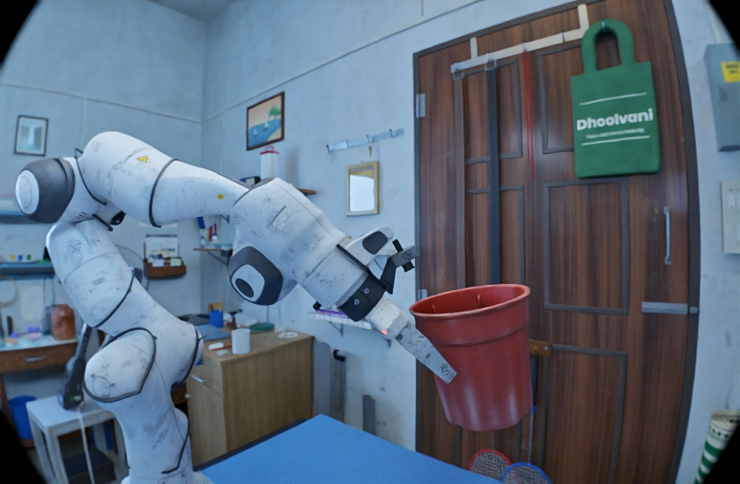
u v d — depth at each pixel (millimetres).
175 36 2609
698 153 929
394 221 1615
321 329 1912
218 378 1528
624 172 1032
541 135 1222
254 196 417
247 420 1591
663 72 978
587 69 1086
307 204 438
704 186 921
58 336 1718
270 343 1764
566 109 1168
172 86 2610
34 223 1920
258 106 2278
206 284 2726
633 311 1042
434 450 1478
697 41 904
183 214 543
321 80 1923
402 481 774
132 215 510
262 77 2276
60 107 2017
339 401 1762
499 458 1300
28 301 1879
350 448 915
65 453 1772
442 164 1466
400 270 1593
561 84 1176
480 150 1364
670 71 965
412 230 1554
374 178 1662
